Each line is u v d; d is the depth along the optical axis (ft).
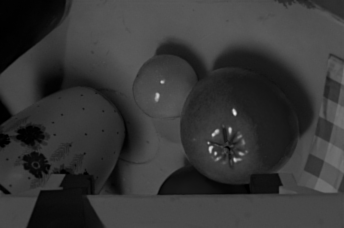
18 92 1.758
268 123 1.211
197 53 1.377
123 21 1.428
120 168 1.722
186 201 0.636
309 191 0.739
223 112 1.212
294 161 1.411
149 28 1.403
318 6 1.181
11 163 1.337
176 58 1.355
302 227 0.574
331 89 1.254
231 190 1.414
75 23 1.504
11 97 1.787
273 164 1.242
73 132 1.448
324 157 1.356
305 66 1.261
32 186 1.328
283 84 1.312
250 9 1.251
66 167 1.397
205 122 1.226
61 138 1.423
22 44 1.376
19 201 0.639
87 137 1.465
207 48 1.356
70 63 1.589
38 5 1.366
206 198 0.643
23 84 1.728
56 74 1.638
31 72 1.683
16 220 0.595
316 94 1.285
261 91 1.223
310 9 1.185
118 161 1.709
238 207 0.620
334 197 0.637
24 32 1.358
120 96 1.567
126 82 1.530
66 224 0.479
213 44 1.343
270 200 0.635
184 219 0.596
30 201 0.639
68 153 1.414
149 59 1.370
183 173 1.444
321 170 1.380
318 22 1.192
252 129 1.206
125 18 1.421
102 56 1.521
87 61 1.556
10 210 0.617
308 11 1.190
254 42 1.290
